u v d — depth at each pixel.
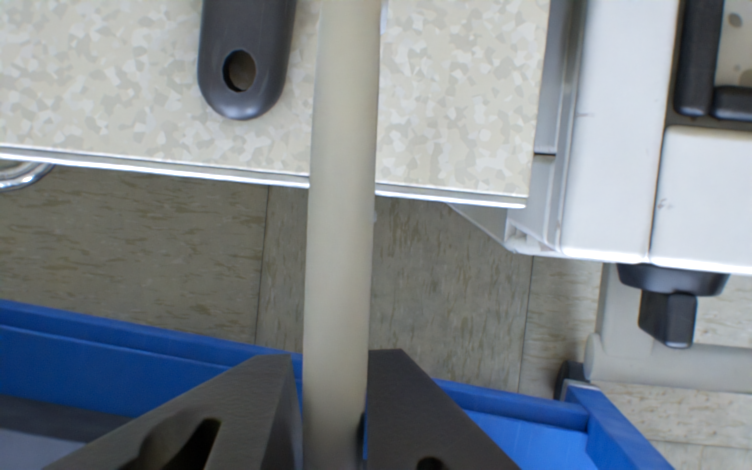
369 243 0.113
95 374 1.017
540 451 1.029
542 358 1.244
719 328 1.243
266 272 1.231
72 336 1.026
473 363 1.244
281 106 0.306
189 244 1.227
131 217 1.223
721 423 1.254
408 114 0.306
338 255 0.112
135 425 0.108
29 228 1.223
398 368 0.123
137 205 1.222
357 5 0.119
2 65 0.304
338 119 0.112
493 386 1.247
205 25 0.290
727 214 0.320
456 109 0.306
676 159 0.318
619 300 0.488
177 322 1.235
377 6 0.122
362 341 0.115
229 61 0.301
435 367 1.244
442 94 0.306
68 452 0.921
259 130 0.306
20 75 0.304
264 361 0.124
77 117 0.305
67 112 0.305
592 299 1.238
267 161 0.307
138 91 0.305
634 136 0.318
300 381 1.021
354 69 0.114
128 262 1.228
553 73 0.364
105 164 0.307
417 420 0.117
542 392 1.248
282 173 0.308
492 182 0.308
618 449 0.923
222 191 1.221
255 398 0.113
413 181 0.308
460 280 1.234
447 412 0.118
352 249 0.112
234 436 0.104
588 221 0.320
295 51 0.304
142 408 1.021
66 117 0.305
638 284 0.391
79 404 1.020
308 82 0.305
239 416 0.108
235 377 0.119
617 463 0.918
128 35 0.303
